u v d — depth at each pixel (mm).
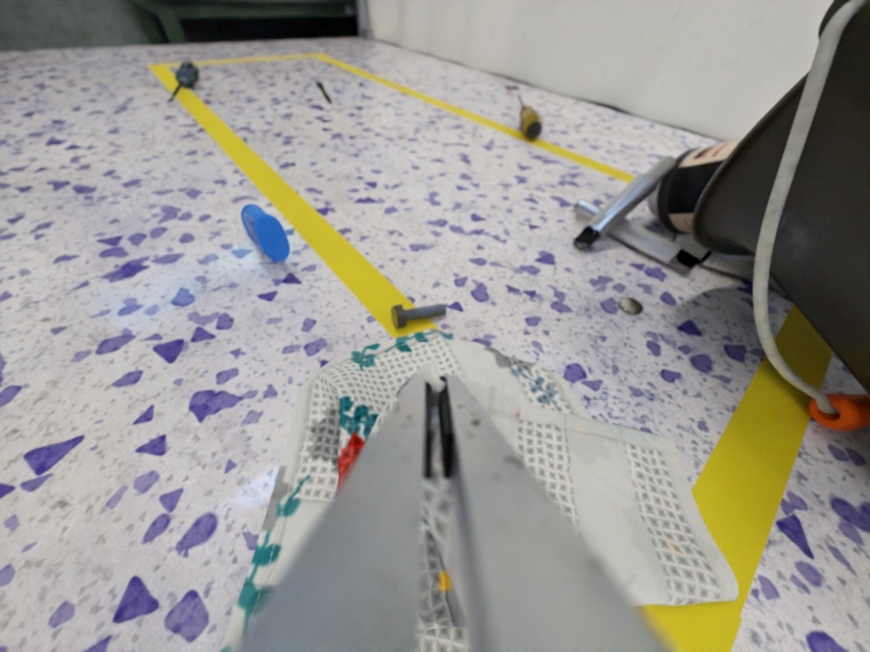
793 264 174
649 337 244
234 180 379
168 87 623
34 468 161
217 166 402
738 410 204
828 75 124
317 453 171
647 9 594
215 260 278
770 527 160
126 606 129
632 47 636
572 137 549
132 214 319
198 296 248
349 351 220
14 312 227
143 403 187
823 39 113
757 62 511
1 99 527
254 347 218
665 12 575
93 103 537
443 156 462
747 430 195
